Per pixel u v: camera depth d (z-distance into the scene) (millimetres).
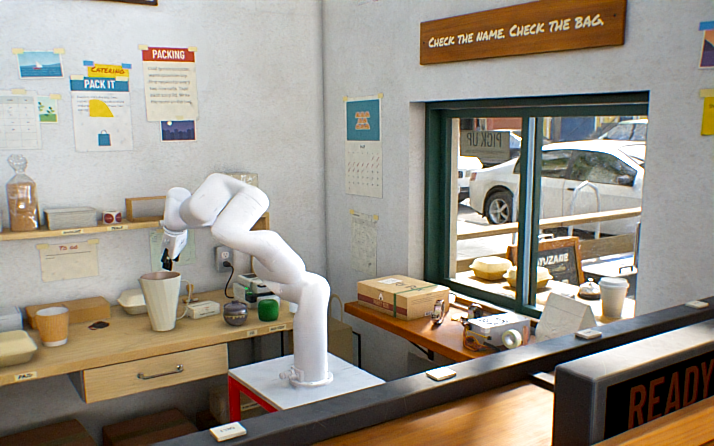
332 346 2728
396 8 2505
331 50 2926
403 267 2638
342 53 2853
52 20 2386
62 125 2454
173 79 2647
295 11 2893
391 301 2291
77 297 2571
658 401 750
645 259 1729
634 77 1702
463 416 859
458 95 2266
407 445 783
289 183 2998
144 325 2376
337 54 2888
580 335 1076
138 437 2404
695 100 1574
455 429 823
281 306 2608
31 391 2529
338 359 2055
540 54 1951
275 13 2844
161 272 2374
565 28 1847
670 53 1615
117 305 2640
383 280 2457
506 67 2068
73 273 2547
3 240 2245
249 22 2787
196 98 2709
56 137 2448
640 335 1121
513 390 940
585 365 722
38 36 2369
